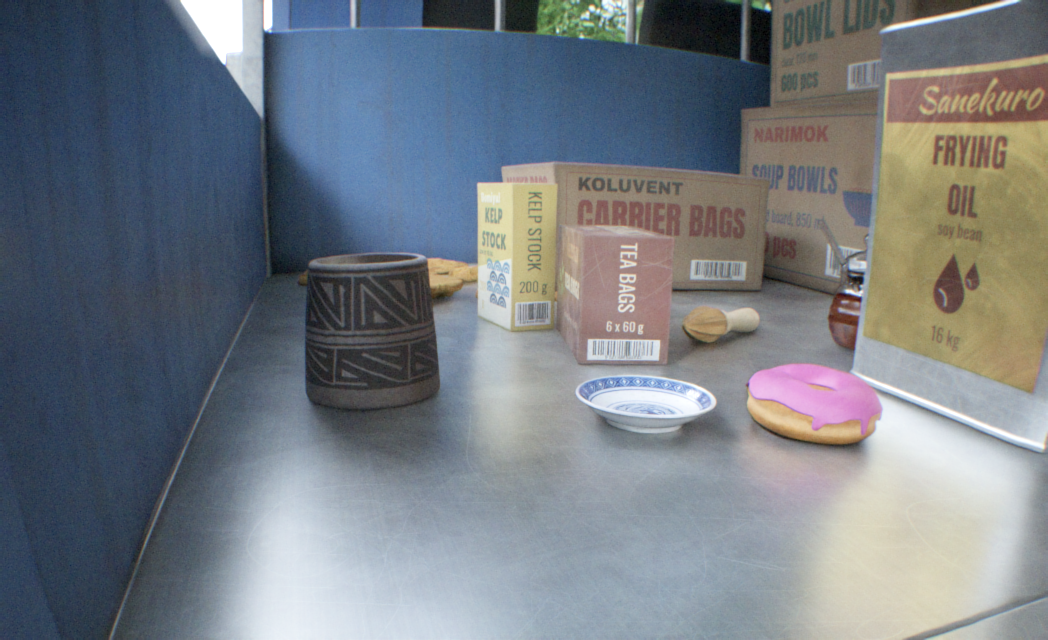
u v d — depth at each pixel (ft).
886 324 1.903
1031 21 1.293
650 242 1.996
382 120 4.263
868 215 3.543
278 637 0.852
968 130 1.493
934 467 1.402
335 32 3.944
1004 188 1.439
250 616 0.892
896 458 1.448
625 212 3.468
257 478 1.314
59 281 0.717
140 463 1.066
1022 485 1.313
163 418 1.258
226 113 2.269
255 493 1.251
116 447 0.937
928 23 1.514
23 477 0.600
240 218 2.778
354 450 1.453
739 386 1.947
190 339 1.584
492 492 1.266
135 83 1.021
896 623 0.873
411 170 4.447
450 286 3.220
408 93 4.234
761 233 3.722
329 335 1.648
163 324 1.293
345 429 1.574
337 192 4.376
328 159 4.273
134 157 1.046
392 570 1.012
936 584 0.960
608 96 4.568
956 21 1.447
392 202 4.499
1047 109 1.298
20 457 0.596
